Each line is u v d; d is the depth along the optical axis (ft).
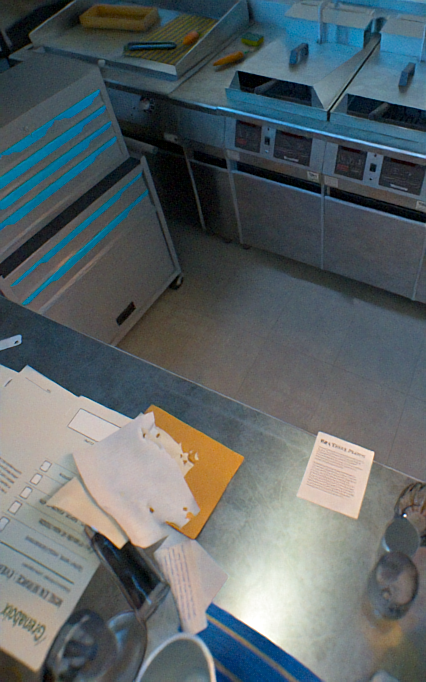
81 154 5.192
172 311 7.037
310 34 6.409
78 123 5.015
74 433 2.942
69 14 7.205
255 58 5.733
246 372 6.341
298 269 7.555
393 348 6.562
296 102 5.387
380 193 5.464
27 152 4.591
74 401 3.092
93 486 2.642
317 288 7.288
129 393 3.138
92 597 2.386
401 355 6.487
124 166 5.701
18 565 2.484
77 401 3.088
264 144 5.789
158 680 2.003
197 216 7.347
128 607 2.353
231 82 5.561
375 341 6.640
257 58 5.736
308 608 2.331
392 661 2.214
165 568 2.426
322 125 5.312
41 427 2.970
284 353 6.527
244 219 6.917
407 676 2.190
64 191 5.136
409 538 2.111
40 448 2.880
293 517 2.616
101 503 2.561
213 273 7.525
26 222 4.820
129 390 3.152
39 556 2.501
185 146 6.299
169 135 6.299
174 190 7.144
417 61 6.030
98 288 5.771
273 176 6.203
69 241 5.114
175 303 7.136
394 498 2.677
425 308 7.016
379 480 2.747
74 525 2.589
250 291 7.266
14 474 2.776
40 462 2.817
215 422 2.997
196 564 2.461
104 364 3.287
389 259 6.207
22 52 6.665
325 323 6.850
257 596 2.366
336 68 5.590
